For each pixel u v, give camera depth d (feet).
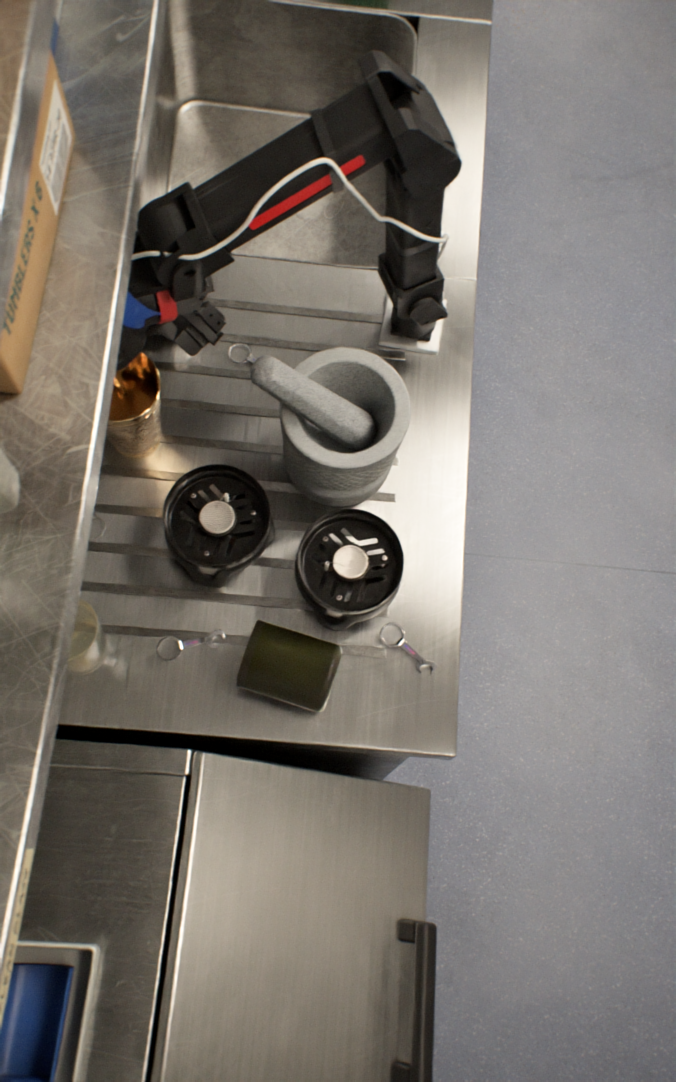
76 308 2.735
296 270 4.541
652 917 6.653
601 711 7.027
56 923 3.680
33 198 2.549
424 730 3.961
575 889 6.670
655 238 8.197
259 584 4.096
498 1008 6.435
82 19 3.006
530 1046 6.387
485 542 7.344
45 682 2.433
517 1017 6.427
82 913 3.694
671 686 7.112
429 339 4.420
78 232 2.804
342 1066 4.029
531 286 8.005
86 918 3.690
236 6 5.007
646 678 7.117
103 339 2.713
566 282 8.034
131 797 3.820
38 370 2.674
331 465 3.737
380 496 4.235
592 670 7.109
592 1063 6.385
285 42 5.179
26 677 2.434
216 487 4.017
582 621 7.211
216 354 4.392
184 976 3.640
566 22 8.760
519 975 6.497
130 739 4.211
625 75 8.638
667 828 6.824
